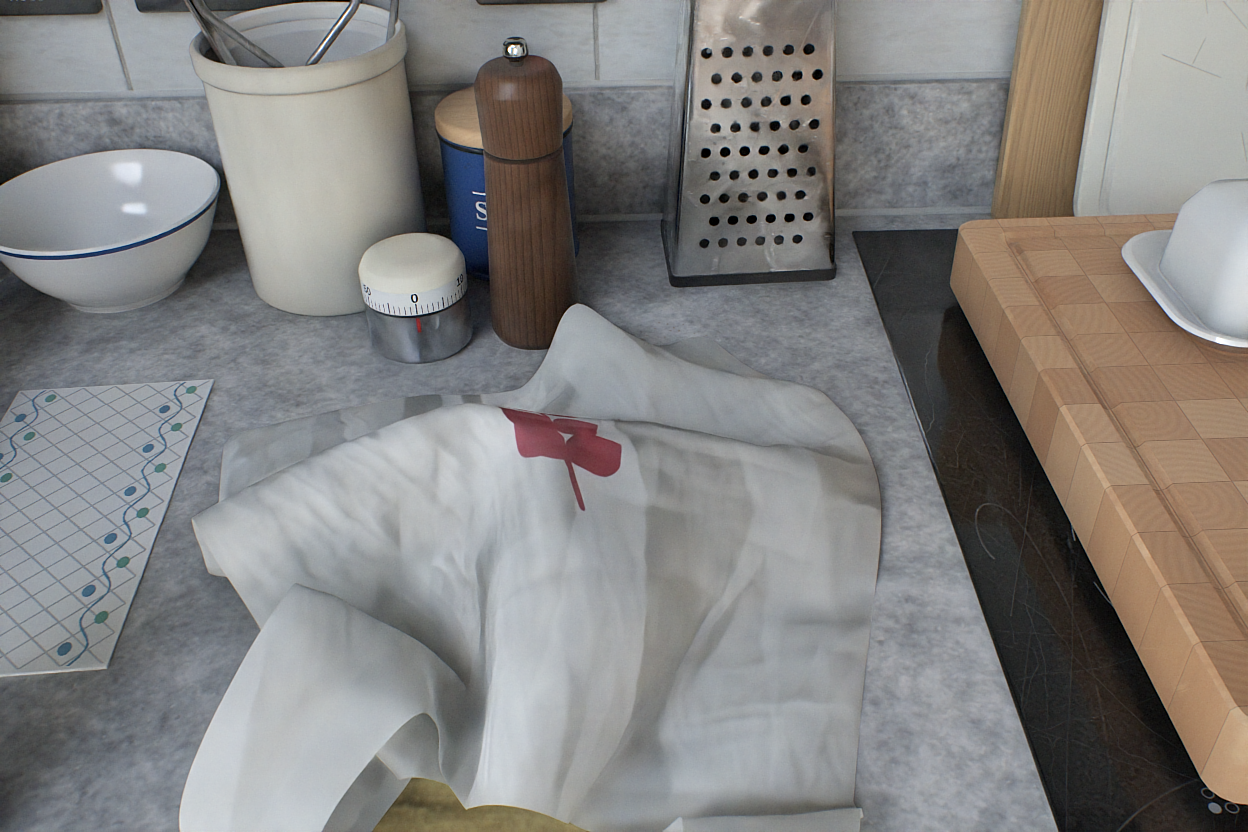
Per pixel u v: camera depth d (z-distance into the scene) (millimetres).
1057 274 646
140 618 524
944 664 492
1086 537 523
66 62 773
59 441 629
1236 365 571
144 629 518
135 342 711
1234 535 473
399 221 719
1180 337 592
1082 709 467
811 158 709
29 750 466
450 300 669
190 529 572
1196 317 595
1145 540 472
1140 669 483
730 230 732
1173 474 505
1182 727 439
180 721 476
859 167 809
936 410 631
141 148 797
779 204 724
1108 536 499
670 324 715
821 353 686
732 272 748
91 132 790
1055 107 759
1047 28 733
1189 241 601
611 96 777
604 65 777
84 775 456
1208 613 439
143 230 799
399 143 698
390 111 682
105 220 795
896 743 460
